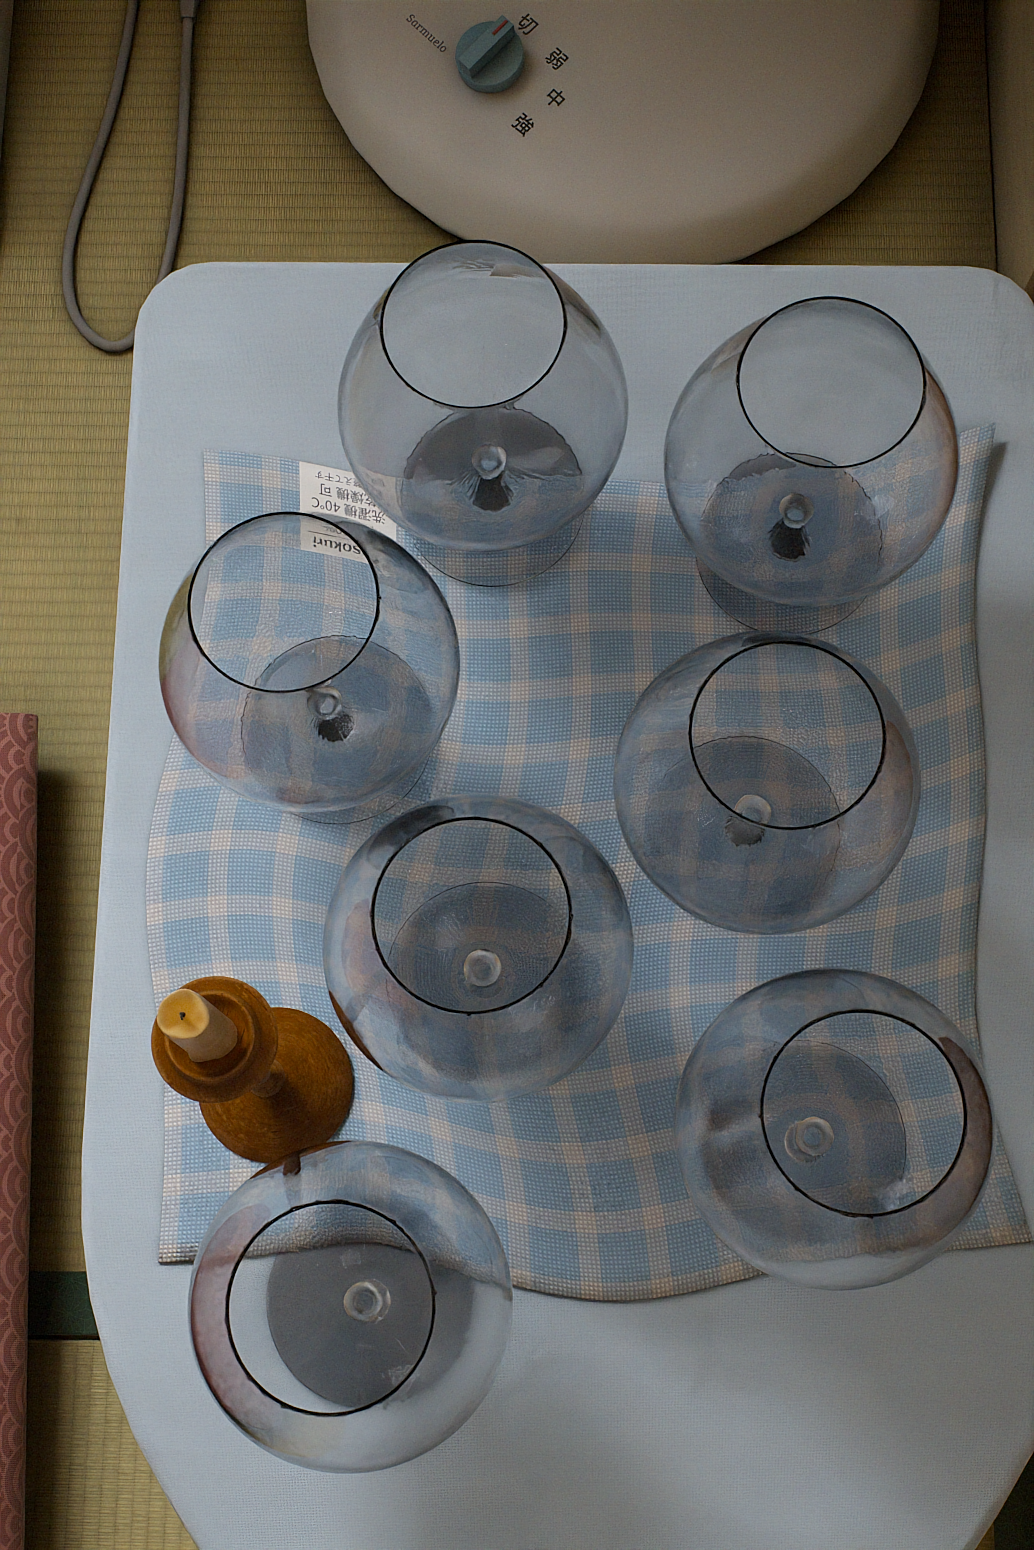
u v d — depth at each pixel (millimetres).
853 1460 763
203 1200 788
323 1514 761
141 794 829
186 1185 789
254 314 881
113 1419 981
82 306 1125
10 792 1009
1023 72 1069
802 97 1102
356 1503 762
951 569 847
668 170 1093
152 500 861
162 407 871
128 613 848
